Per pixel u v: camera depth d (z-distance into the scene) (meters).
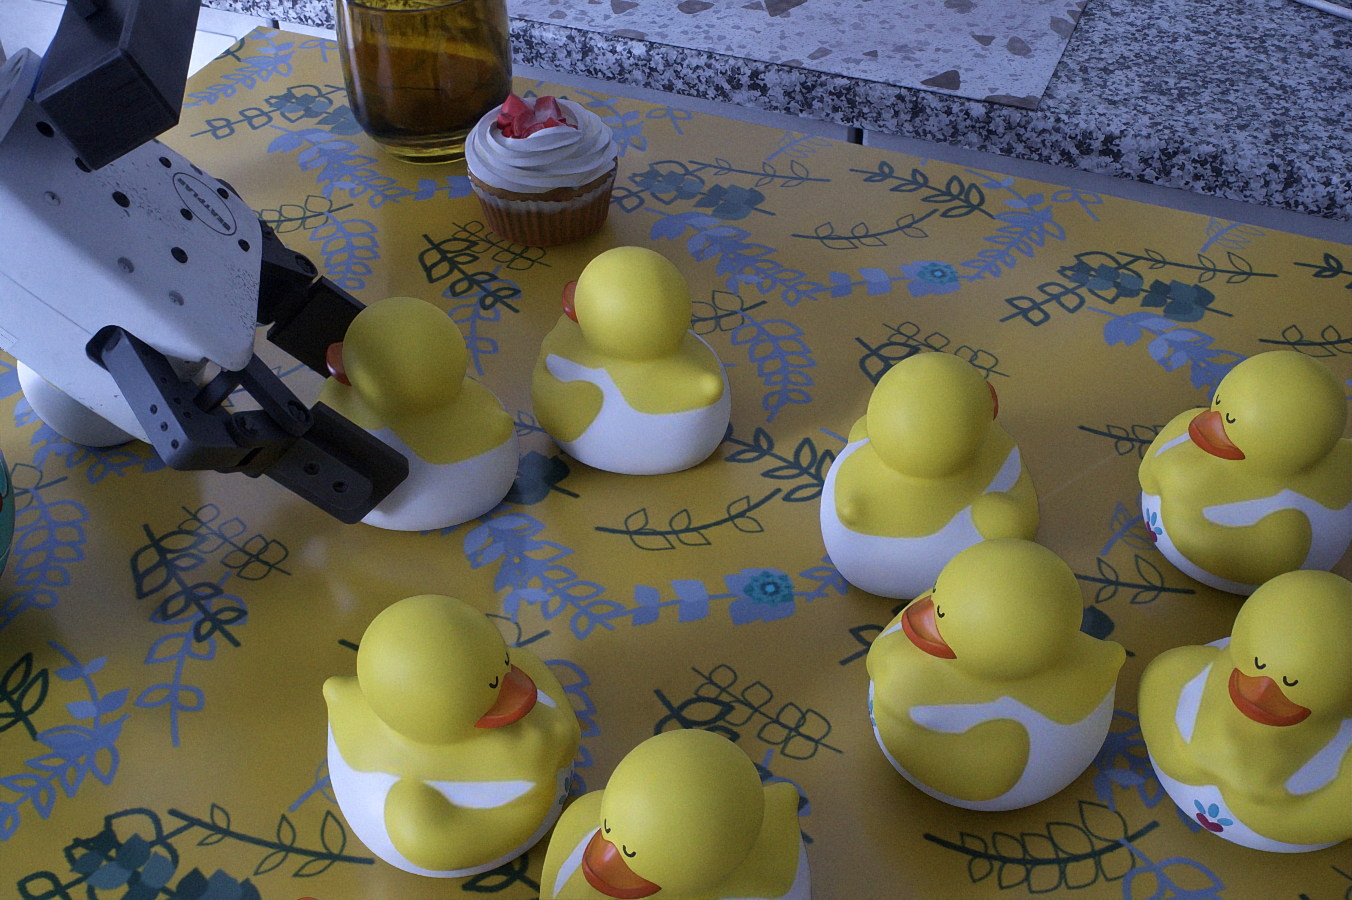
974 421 0.523
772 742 0.512
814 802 0.495
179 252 0.508
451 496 0.570
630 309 0.568
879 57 0.927
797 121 0.965
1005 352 0.660
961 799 0.472
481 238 0.728
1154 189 0.903
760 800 0.416
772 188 0.756
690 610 0.555
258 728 0.519
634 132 0.796
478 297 0.694
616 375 0.588
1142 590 0.559
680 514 0.591
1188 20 0.961
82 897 0.472
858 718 0.519
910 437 0.521
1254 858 0.476
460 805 0.455
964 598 0.459
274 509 0.597
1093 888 0.470
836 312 0.682
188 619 0.556
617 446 0.588
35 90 0.481
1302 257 0.708
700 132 0.795
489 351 0.666
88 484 0.609
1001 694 0.472
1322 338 0.664
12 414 0.640
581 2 0.986
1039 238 0.722
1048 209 0.739
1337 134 0.860
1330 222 0.874
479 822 0.454
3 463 0.532
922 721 0.475
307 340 0.602
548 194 0.701
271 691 0.531
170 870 0.479
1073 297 0.688
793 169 0.768
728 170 0.768
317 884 0.475
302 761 0.509
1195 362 0.653
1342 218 0.844
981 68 0.916
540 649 0.543
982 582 0.457
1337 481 0.542
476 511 0.581
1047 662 0.463
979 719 0.472
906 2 0.979
